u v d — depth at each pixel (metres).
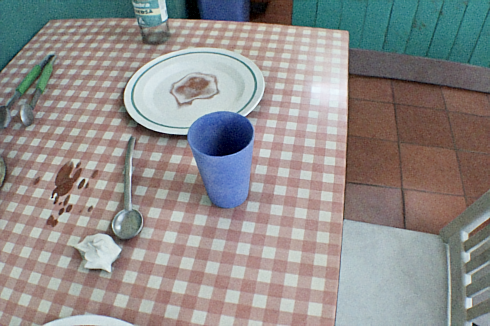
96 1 1.083
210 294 0.423
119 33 0.782
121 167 0.545
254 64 0.652
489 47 1.528
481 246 0.989
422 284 0.734
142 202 0.505
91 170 0.543
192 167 0.540
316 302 0.413
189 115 0.601
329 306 0.409
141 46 0.742
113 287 0.431
